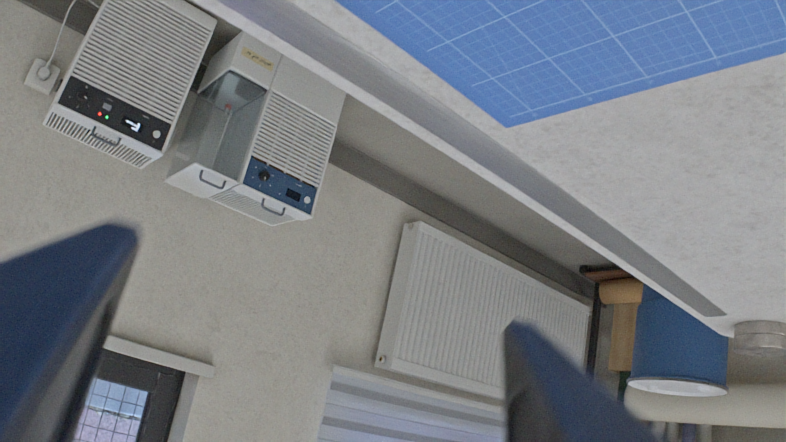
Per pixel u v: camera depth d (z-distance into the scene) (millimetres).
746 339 869
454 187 2478
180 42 1569
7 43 1530
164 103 1508
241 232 1969
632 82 385
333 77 469
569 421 56
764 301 768
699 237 609
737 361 2698
